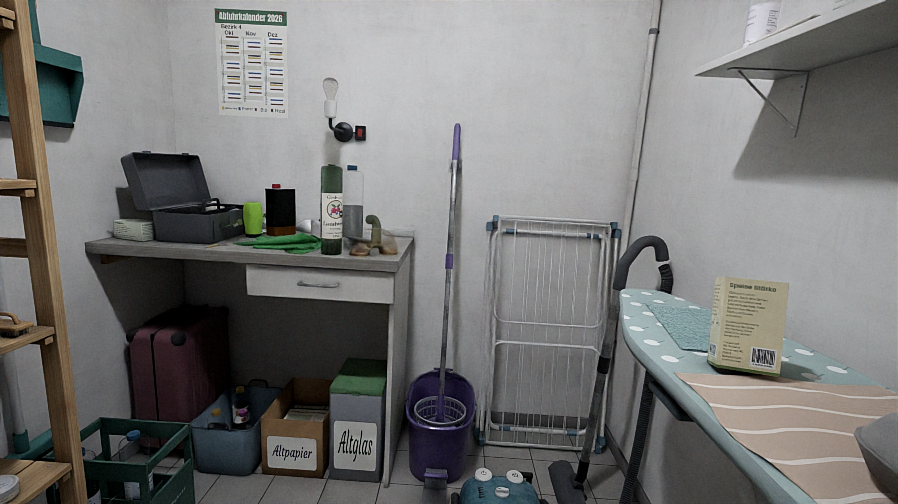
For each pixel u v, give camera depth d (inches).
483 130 74.09
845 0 26.66
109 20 60.68
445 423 64.39
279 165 76.45
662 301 45.05
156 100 70.94
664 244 58.62
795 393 26.46
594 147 73.98
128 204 66.24
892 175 30.63
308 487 64.93
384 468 65.00
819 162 36.90
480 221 77.09
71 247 56.81
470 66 72.20
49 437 52.41
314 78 73.44
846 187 34.20
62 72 52.57
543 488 67.38
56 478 39.74
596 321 76.74
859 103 33.51
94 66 58.67
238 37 72.54
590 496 66.24
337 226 58.25
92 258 60.22
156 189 65.78
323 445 66.18
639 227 72.14
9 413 50.00
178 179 71.33
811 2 38.79
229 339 83.13
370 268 57.92
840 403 25.60
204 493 62.69
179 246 59.30
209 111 75.09
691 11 59.53
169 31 72.81
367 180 76.41
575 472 71.40
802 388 27.15
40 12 50.82
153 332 65.09
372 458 65.84
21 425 49.15
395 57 72.34
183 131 75.90
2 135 47.42
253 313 81.94
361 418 64.63
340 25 71.69
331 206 57.34
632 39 70.54
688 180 57.69
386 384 66.70
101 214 61.30
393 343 61.67
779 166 41.47
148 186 64.21
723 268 49.11
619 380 76.64
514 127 73.82
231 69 73.56
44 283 37.93
